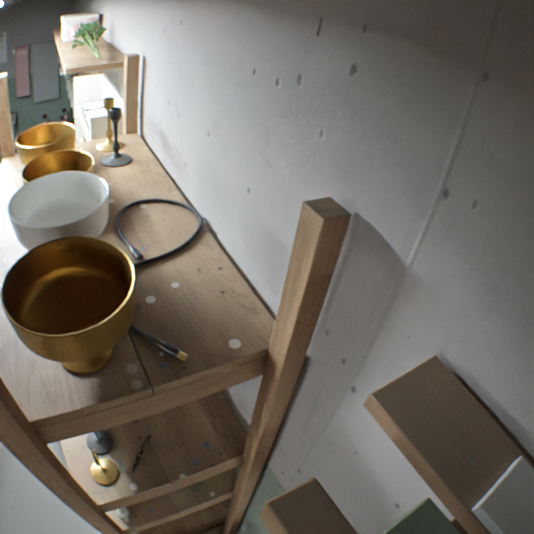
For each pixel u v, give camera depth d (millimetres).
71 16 1386
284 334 500
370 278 418
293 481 724
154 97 938
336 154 419
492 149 258
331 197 444
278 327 510
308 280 429
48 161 762
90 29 1191
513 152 242
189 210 796
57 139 922
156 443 784
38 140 896
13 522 1272
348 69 368
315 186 465
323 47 388
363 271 425
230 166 645
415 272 360
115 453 741
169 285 621
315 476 633
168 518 899
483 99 251
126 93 995
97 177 605
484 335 300
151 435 792
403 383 313
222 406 891
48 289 478
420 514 203
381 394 302
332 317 494
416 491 404
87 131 1332
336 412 531
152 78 927
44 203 611
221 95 618
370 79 347
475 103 259
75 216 630
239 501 957
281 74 466
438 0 251
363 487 506
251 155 578
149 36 895
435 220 326
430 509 206
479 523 206
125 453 747
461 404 298
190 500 936
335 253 424
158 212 776
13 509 1330
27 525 1290
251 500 1038
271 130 517
